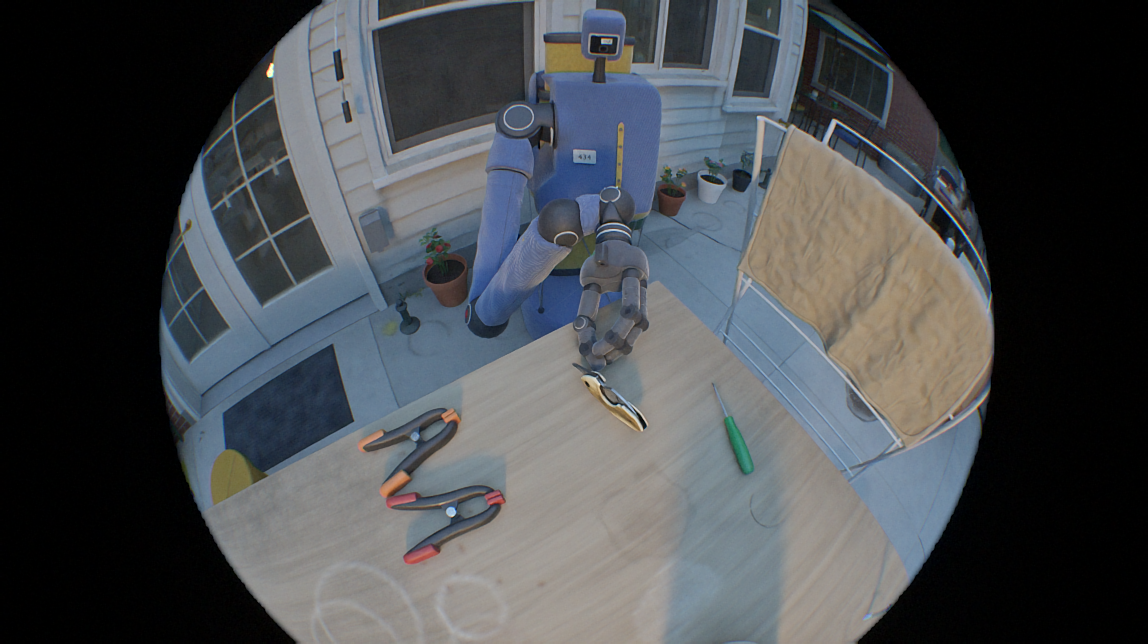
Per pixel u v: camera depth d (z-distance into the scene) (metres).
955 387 0.305
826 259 0.476
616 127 0.951
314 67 0.771
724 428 0.504
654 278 1.937
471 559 0.383
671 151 2.175
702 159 2.398
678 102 1.890
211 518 0.301
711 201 2.441
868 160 4.038
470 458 0.469
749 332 1.732
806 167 0.437
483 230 0.944
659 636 0.325
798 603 0.328
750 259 0.622
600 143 0.975
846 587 0.325
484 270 0.936
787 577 0.357
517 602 0.353
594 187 1.070
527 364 0.565
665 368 0.568
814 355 1.652
